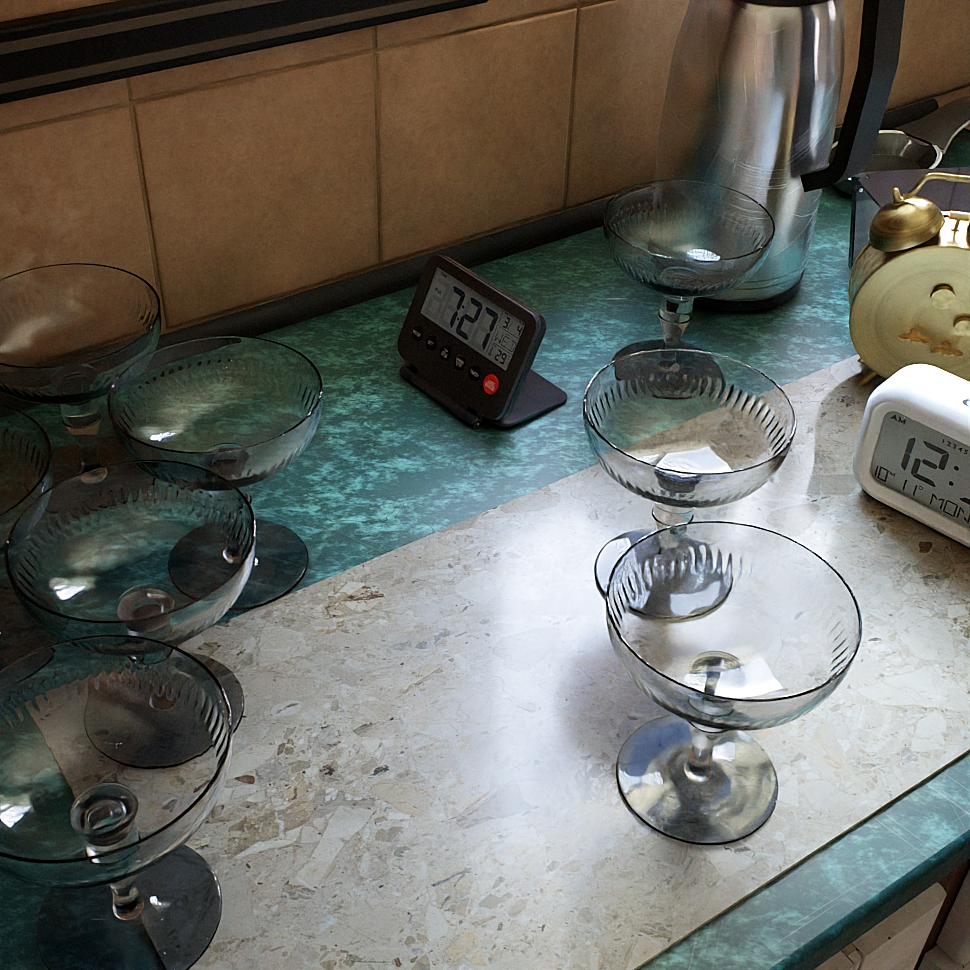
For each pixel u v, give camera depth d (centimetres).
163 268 88.1
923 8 118.8
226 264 90.8
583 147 104.1
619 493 80.9
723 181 91.3
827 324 97.3
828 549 77.5
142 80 80.0
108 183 82.4
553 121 100.8
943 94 127.9
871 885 60.0
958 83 128.1
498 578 74.7
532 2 93.5
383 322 95.6
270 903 58.1
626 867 60.1
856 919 58.8
